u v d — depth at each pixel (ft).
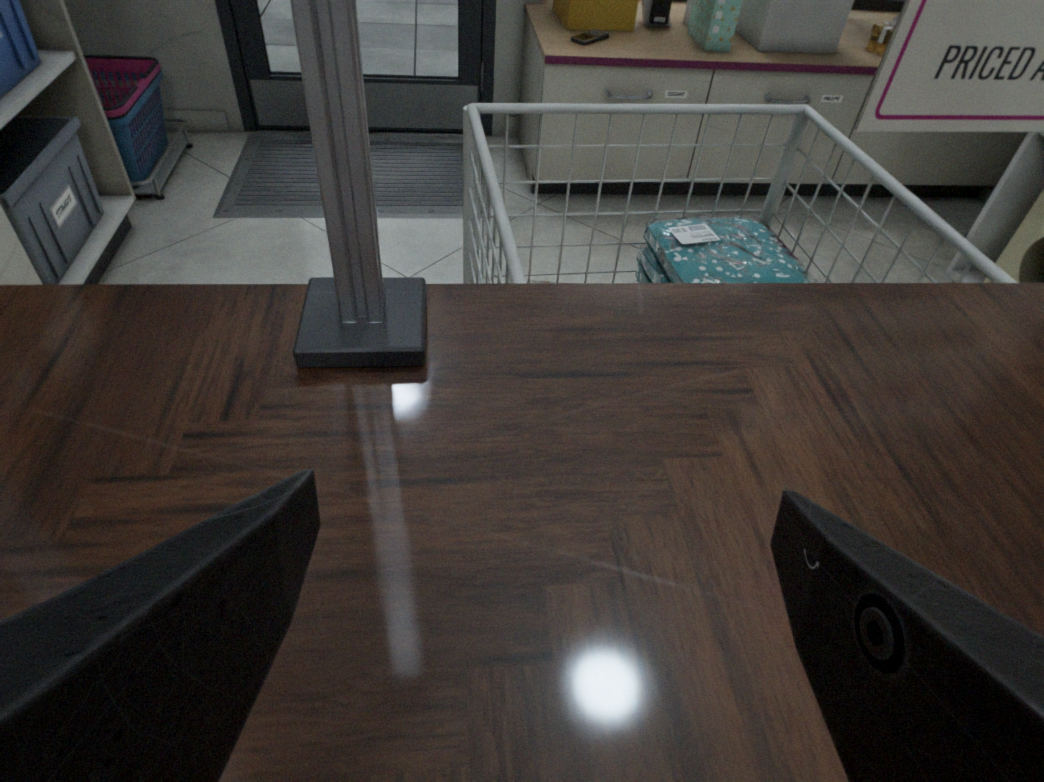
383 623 0.741
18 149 5.480
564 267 6.405
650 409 1.013
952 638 0.204
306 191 7.105
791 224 7.310
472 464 0.913
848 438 0.997
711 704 0.701
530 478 0.902
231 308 1.121
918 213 2.151
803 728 0.690
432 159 7.831
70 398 0.952
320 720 0.664
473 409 0.989
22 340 1.032
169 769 0.224
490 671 0.711
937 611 0.219
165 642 0.215
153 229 6.412
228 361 1.028
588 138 6.854
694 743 0.672
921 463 0.970
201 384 0.989
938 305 1.268
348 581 0.775
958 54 1.227
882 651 0.233
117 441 0.901
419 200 7.116
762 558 0.835
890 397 1.069
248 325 1.093
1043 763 0.172
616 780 0.643
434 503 0.862
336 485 0.873
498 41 7.685
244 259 6.152
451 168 7.708
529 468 0.915
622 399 1.025
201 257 6.130
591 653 0.732
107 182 6.043
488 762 0.647
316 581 0.773
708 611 0.778
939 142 7.320
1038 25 1.213
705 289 1.254
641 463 0.935
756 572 0.820
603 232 6.925
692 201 7.541
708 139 7.004
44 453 0.879
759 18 6.647
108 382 0.979
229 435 0.922
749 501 0.899
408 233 6.659
